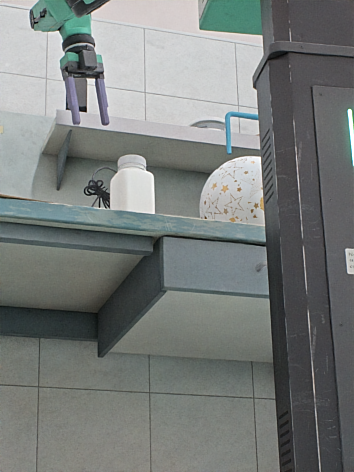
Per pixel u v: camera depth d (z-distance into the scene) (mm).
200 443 2243
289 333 1183
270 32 1362
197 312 1904
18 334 2143
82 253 1871
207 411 2275
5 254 1868
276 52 1305
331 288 1192
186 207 2423
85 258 1896
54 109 2429
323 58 1311
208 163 2424
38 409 2161
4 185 2299
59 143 2311
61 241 1740
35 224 1737
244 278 1802
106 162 2400
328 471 1113
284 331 1193
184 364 2298
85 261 1911
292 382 1163
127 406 2222
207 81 2594
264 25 1394
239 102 2601
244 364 2344
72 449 2152
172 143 2322
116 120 2260
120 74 2521
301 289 1191
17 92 2415
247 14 1591
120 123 2260
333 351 1165
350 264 1208
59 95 2447
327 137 1266
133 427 2209
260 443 2286
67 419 2171
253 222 1895
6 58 2439
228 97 2596
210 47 2635
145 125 2278
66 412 2176
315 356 1159
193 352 2169
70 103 2052
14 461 2106
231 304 1862
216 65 2620
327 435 1128
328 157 1256
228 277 1793
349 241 1219
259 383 2338
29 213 1710
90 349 2243
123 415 2212
